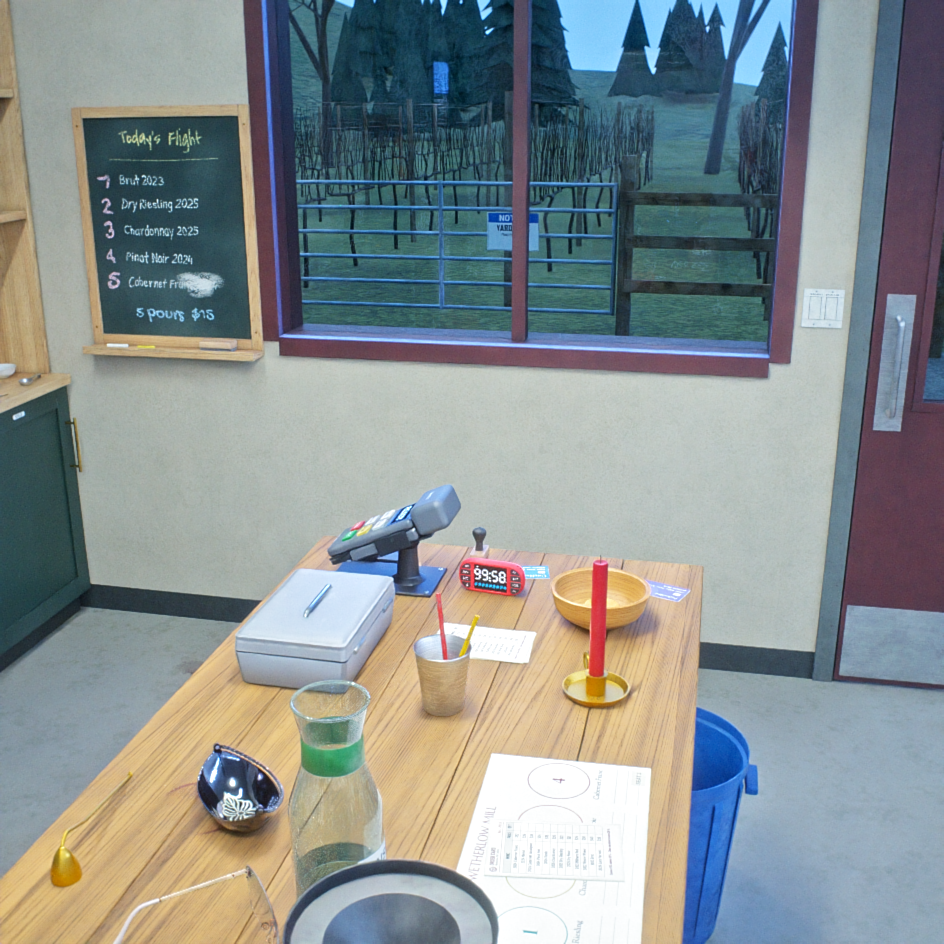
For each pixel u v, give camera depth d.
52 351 3.839
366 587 1.690
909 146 3.038
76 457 3.951
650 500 3.534
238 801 1.297
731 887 2.630
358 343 3.561
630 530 3.580
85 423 3.899
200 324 3.668
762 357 3.298
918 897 2.583
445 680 1.461
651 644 1.686
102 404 3.860
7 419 3.528
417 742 1.426
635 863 1.188
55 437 3.816
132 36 3.430
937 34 2.935
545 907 1.122
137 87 3.478
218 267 3.592
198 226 3.563
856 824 2.859
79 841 1.227
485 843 1.223
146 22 3.406
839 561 3.449
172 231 3.588
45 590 3.814
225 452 3.813
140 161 3.537
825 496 3.407
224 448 3.809
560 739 1.431
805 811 2.916
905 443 3.292
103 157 3.560
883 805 2.936
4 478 3.545
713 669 3.668
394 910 0.918
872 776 3.067
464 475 3.647
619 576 1.802
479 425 3.581
